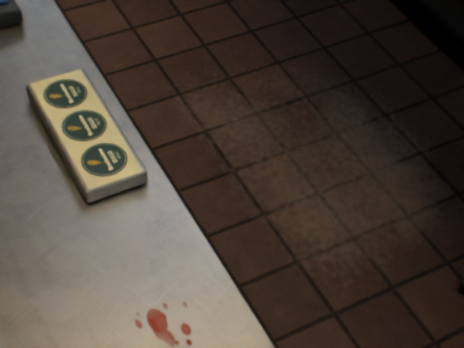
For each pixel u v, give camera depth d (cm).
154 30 251.7
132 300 82.3
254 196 210.4
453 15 244.7
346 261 198.5
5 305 81.2
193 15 257.6
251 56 246.3
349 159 220.7
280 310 188.5
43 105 96.4
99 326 80.2
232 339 80.0
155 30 251.8
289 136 225.2
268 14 259.9
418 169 219.6
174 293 83.0
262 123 227.9
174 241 87.3
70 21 252.3
